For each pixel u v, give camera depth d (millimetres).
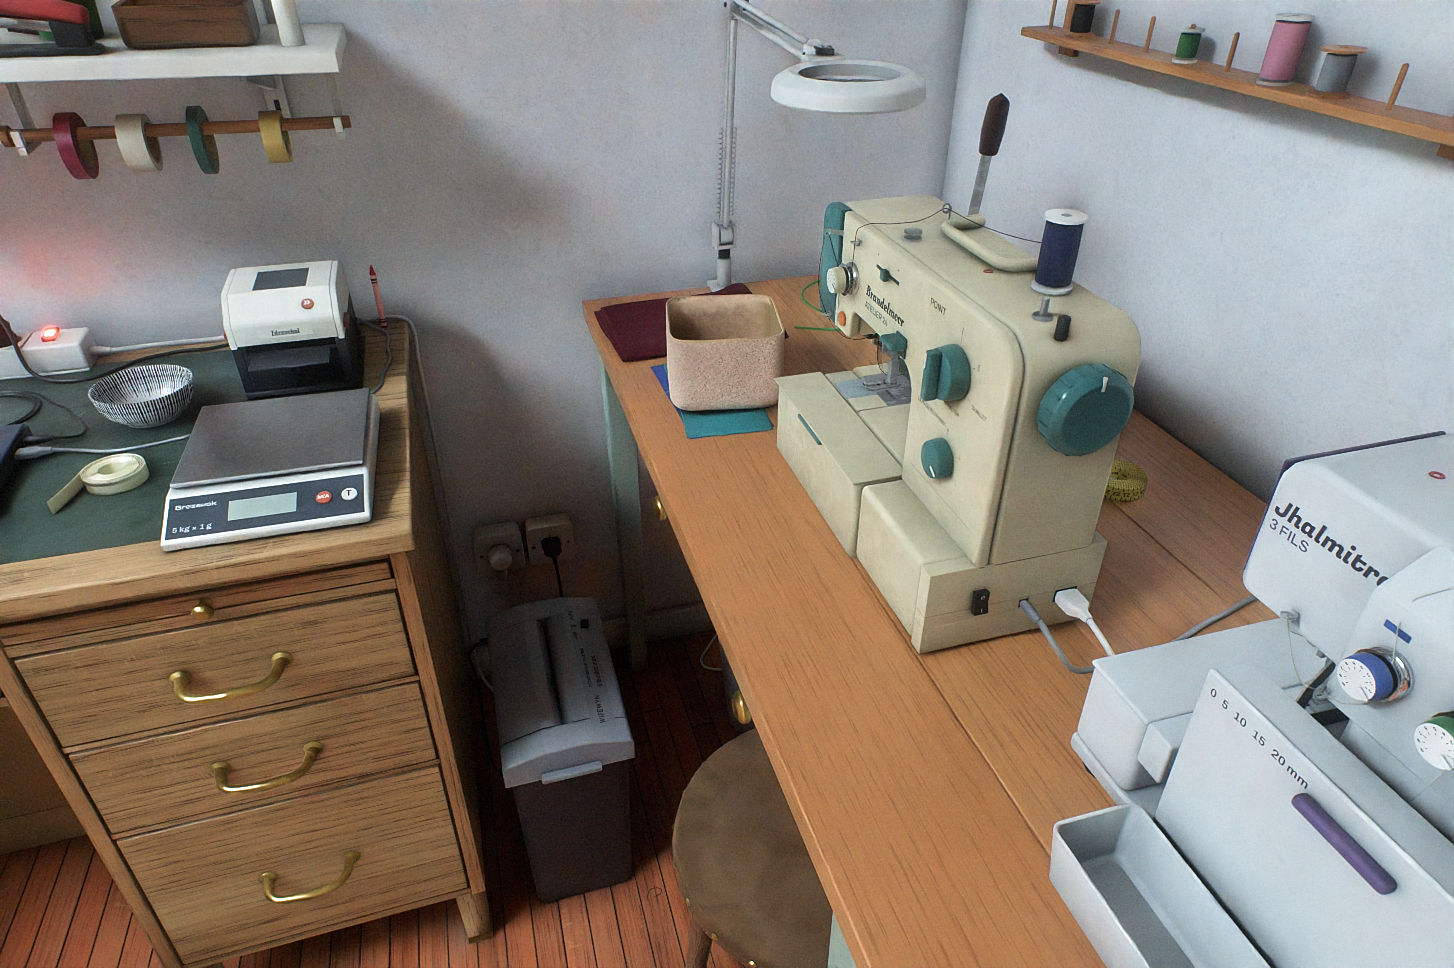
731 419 1135
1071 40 1120
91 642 934
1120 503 988
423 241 1364
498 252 1404
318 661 1021
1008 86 1345
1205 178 1026
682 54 1333
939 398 730
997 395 680
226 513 934
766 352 1095
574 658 1373
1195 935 574
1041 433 683
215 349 1296
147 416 1090
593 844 1370
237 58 983
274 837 1137
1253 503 989
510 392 1529
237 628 971
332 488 963
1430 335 819
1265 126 944
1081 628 826
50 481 1020
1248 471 1032
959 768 698
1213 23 987
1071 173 1240
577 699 1305
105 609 919
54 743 980
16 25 938
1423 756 452
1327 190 890
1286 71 872
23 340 1222
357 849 1189
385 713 1087
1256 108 951
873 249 843
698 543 928
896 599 817
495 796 1580
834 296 949
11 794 1475
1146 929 591
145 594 900
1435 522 496
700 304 1197
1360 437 897
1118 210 1164
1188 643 674
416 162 1306
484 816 1547
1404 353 843
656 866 1470
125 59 958
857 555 891
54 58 946
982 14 1380
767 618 836
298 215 1299
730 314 1209
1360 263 870
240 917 1191
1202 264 1048
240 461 978
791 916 901
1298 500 557
